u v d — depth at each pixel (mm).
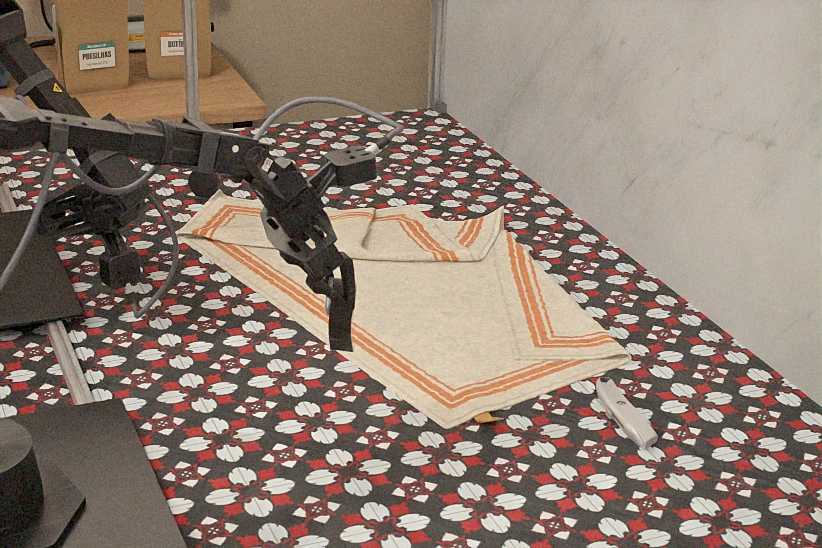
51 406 1736
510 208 2336
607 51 2153
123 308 1977
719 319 1971
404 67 3520
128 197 1782
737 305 1925
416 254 2126
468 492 1593
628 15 2082
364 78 3494
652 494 1598
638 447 1687
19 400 1747
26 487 1445
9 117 1300
